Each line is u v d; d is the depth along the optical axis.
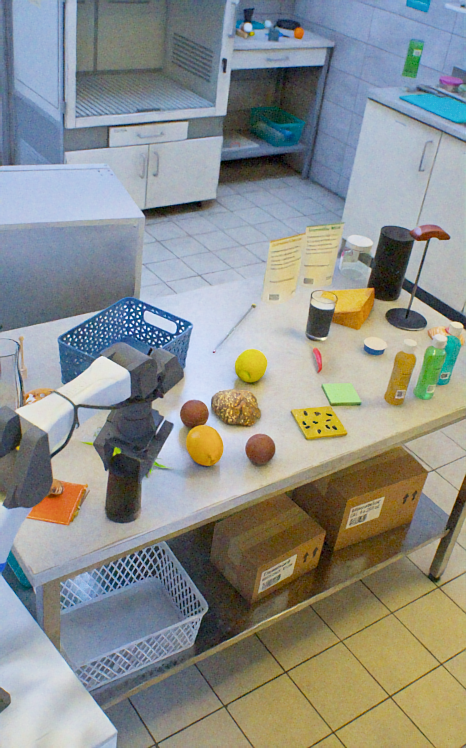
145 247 4.229
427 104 3.785
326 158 5.197
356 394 1.914
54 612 1.500
